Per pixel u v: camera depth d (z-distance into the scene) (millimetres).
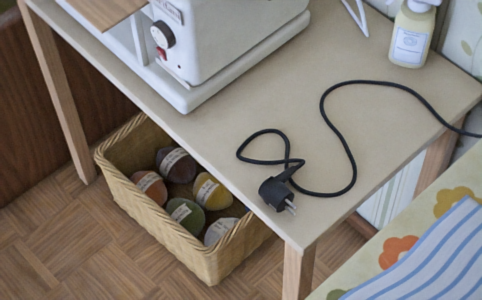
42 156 1940
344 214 1133
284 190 1113
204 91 1212
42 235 1915
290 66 1286
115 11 1127
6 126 1779
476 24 1197
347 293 870
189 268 1853
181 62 1152
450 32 1252
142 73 1242
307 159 1185
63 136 1950
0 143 1800
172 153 1931
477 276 879
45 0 1380
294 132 1213
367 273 884
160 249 1888
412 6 1175
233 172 1174
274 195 1111
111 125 2065
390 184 1677
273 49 1280
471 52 1243
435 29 1275
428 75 1271
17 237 1913
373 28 1330
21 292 1833
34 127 1850
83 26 1344
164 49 1171
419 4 1165
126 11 1127
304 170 1174
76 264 1870
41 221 1937
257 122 1225
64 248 1894
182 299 1816
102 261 1873
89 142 2043
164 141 2004
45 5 1373
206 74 1184
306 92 1256
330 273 1846
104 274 1854
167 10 1081
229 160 1186
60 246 1898
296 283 1246
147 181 1888
